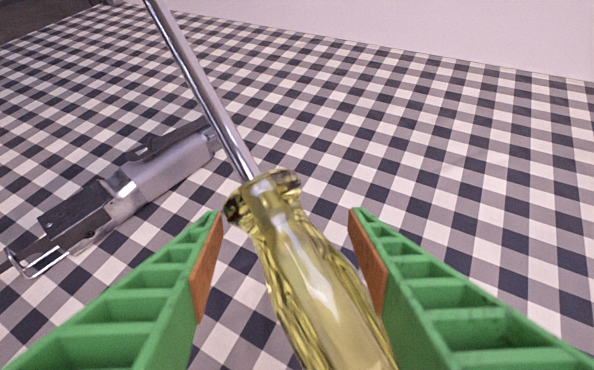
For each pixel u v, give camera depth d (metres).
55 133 0.405
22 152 0.382
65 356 0.053
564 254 0.253
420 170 0.324
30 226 0.304
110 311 0.062
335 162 0.339
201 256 0.076
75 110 0.440
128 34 0.615
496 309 0.057
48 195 0.330
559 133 0.350
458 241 0.266
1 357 0.224
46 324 0.238
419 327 0.054
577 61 0.405
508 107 0.388
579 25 0.378
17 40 0.627
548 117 0.370
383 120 0.384
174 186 0.329
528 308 0.226
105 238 0.289
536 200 0.290
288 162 0.344
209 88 0.114
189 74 0.115
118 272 0.265
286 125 0.389
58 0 3.587
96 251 0.280
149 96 0.454
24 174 0.355
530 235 0.266
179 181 0.325
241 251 0.271
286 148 0.359
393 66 0.472
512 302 0.230
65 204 0.272
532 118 0.371
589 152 0.328
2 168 0.364
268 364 0.211
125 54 0.554
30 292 0.257
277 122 0.394
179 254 0.079
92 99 0.457
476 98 0.404
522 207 0.286
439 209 0.290
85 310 0.057
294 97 0.430
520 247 0.259
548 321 0.220
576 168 0.314
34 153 0.380
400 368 0.063
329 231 0.280
